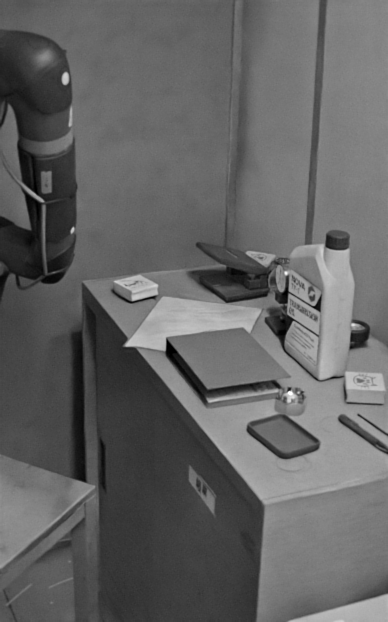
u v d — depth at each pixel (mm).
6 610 2626
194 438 1744
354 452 1640
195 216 2506
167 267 2530
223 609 1736
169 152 2418
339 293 1799
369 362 1934
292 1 2169
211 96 2404
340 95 2044
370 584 1653
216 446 1651
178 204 2477
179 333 2024
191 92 2381
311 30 2113
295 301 1897
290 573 1576
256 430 1689
